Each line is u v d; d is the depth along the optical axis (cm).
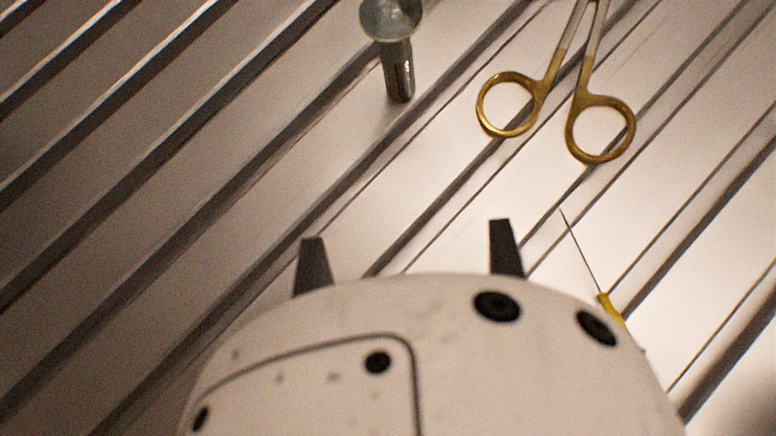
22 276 22.3
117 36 24.6
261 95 23.2
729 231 19.9
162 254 22.3
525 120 23.1
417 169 21.6
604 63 22.2
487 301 7.3
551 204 20.8
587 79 21.6
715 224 20.0
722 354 19.9
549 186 21.0
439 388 6.3
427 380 6.4
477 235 20.7
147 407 20.1
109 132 23.3
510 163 21.4
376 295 7.6
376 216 21.2
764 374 18.5
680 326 19.2
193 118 23.6
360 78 24.3
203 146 22.7
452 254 20.6
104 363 20.6
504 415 6.0
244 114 23.0
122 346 20.7
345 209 21.4
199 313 20.8
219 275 21.1
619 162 22.2
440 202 21.6
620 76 22.0
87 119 23.9
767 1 23.6
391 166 21.8
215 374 7.8
